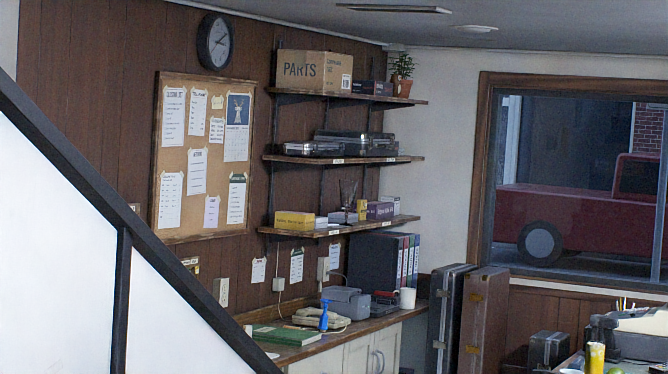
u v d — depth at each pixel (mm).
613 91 5852
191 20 4459
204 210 4641
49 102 3725
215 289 4773
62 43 3760
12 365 1821
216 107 4657
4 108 1763
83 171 1914
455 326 5784
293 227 5035
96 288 2007
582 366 4566
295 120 5345
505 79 6050
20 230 1811
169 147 4367
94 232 1988
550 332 5795
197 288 2281
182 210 4489
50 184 1869
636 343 4790
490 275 5683
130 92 4130
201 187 4602
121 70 4069
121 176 4123
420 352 6179
